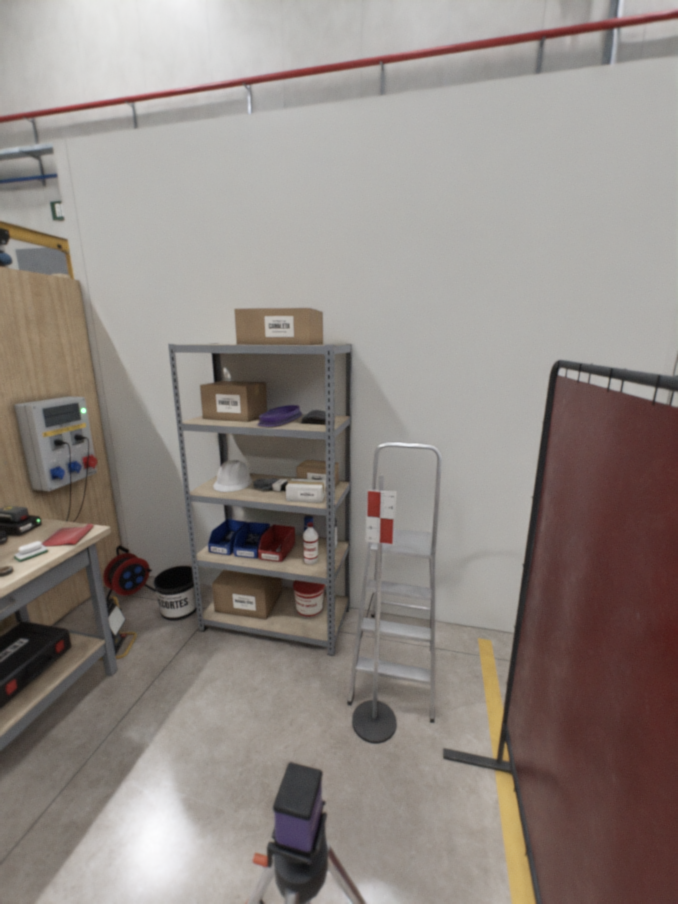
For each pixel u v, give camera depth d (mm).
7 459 2245
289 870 721
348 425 2438
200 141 2230
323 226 2193
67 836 1498
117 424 2853
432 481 2417
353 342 2315
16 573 1642
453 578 2548
